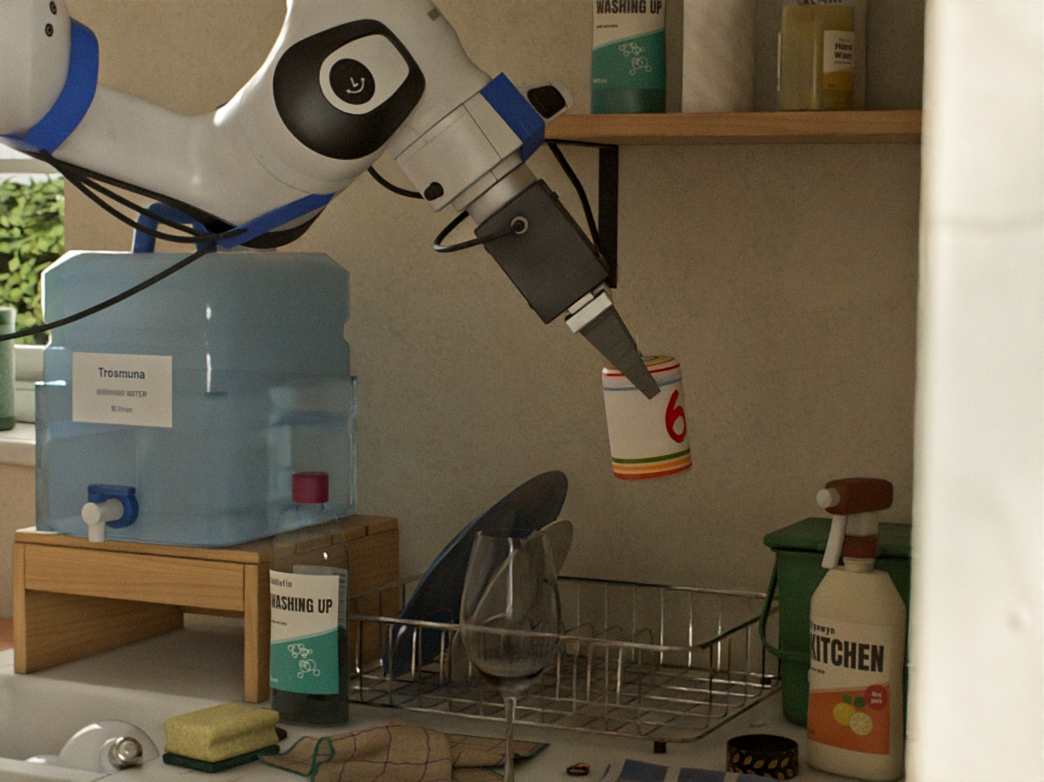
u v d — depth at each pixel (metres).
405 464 2.386
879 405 2.145
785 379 2.186
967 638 0.295
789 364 2.183
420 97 1.395
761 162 2.181
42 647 2.211
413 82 1.381
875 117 1.923
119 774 1.800
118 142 1.387
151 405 2.079
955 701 0.296
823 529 2.019
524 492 2.084
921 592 0.298
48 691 2.160
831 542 1.795
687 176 2.217
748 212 2.191
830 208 2.153
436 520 2.374
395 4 1.409
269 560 2.075
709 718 1.924
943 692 0.297
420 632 1.990
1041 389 0.288
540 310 1.403
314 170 1.363
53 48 1.267
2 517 2.638
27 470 2.616
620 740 1.937
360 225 2.390
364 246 2.390
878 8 2.118
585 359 2.282
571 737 1.947
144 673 2.201
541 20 2.277
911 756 1.890
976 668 0.294
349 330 2.405
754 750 1.862
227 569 2.071
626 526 2.274
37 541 2.172
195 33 2.468
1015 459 0.290
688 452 1.466
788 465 2.191
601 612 2.294
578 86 2.264
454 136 1.410
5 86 1.255
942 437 0.294
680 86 2.214
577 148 2.269
